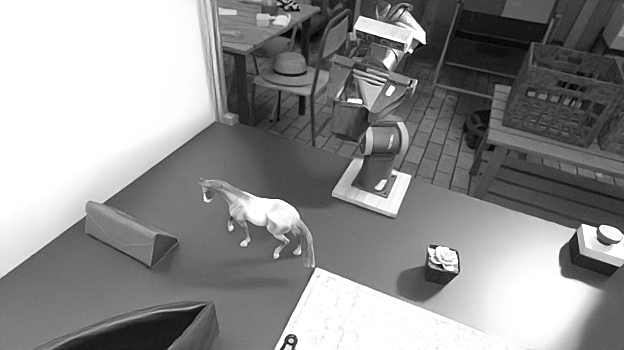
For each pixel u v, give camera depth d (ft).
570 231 2.607
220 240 2.372
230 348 1.837
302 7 7.188
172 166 2.934
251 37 5.704
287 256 2.301
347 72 1.970
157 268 2.180
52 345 1.429
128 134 2.589
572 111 4.651
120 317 1.528
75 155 2.260
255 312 1.995
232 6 6.981
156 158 2.927
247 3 7.153
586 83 4.415
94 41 2.138
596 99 4.453
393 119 2.594
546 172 6.409
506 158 6.679
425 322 1.988
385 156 2.560
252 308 2.013
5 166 1.909
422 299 2.114
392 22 2.073
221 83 3.274
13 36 1.756
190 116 3.148
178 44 2.754
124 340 1.579
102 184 2.519
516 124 5.064
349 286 2.139
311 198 2.729
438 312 2.055
